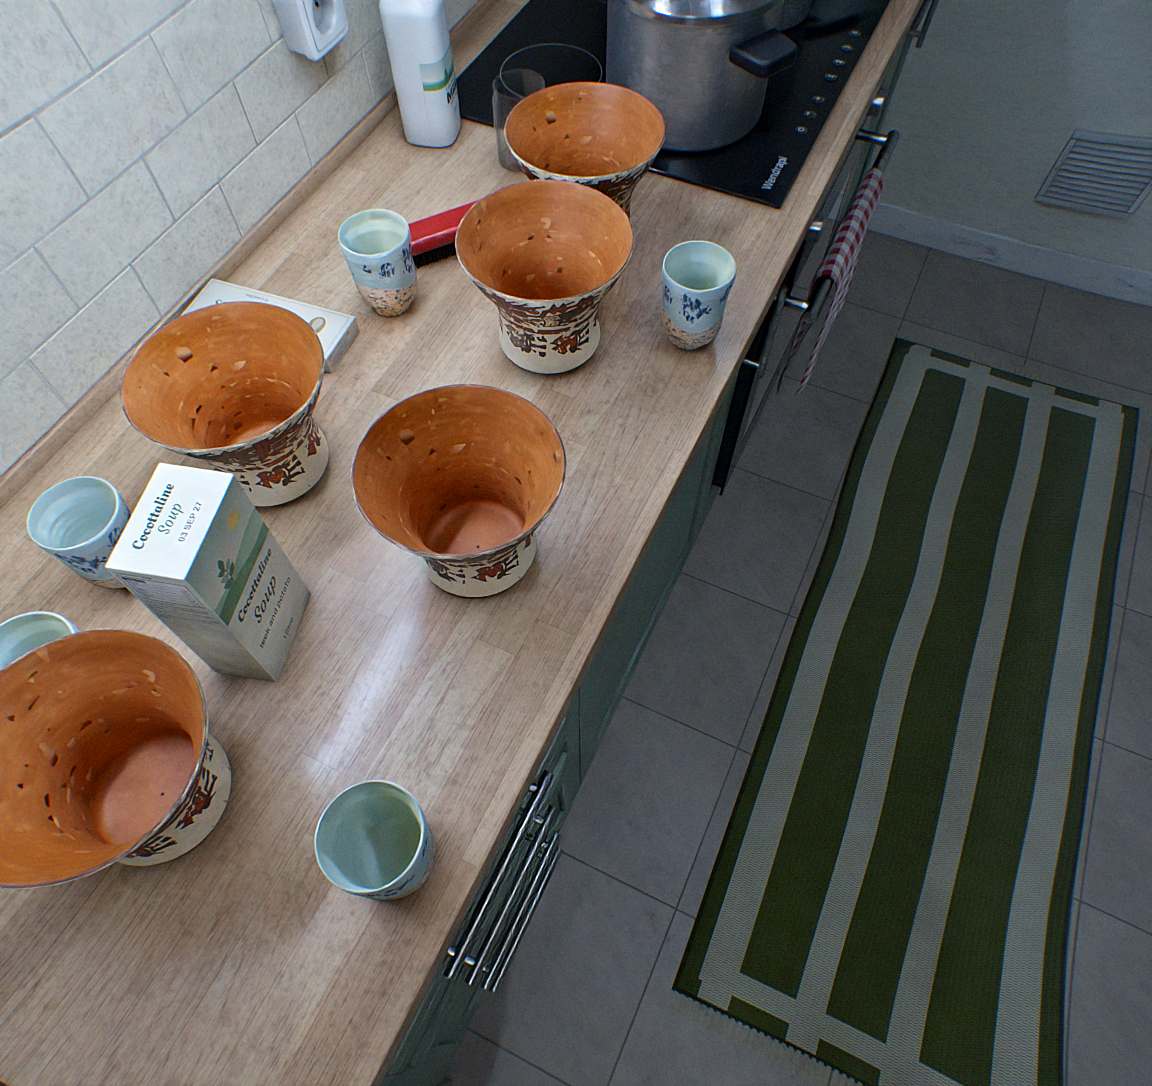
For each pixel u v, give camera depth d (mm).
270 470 765
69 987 612
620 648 1306
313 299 968
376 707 716
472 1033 1381
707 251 873
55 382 830
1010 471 1944
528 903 1015
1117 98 1905
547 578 779
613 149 962
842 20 1246
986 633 1736
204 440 786
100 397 881
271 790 681
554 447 687
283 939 625
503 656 739
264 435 682
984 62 1938
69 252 793
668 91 1019
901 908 1469
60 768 617
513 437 724
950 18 1902
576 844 1532
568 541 799
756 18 958
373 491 682
